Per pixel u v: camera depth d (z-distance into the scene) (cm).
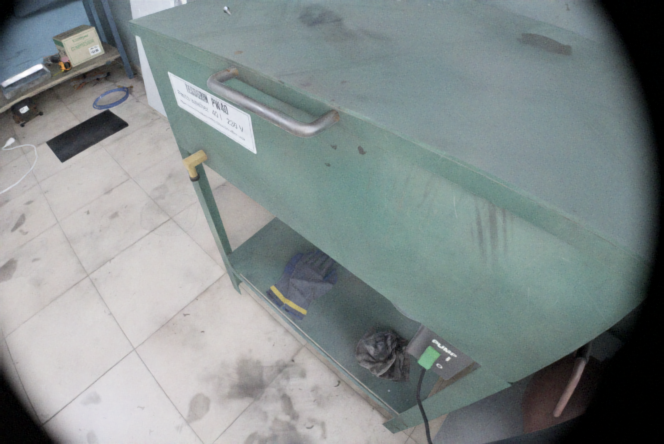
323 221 39.4
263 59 32.6
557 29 44.0
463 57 33.3
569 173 20.0
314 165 33.8
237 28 40.1
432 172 23.2
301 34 37.9
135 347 96.5
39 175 156.2
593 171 20.1
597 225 16.7
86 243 125.2
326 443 78.8
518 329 26.1
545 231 19.6
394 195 27.9
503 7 61.4
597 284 18.5
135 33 46.1
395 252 32.6
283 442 79.0
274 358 95.1
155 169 157.5
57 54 216.7
